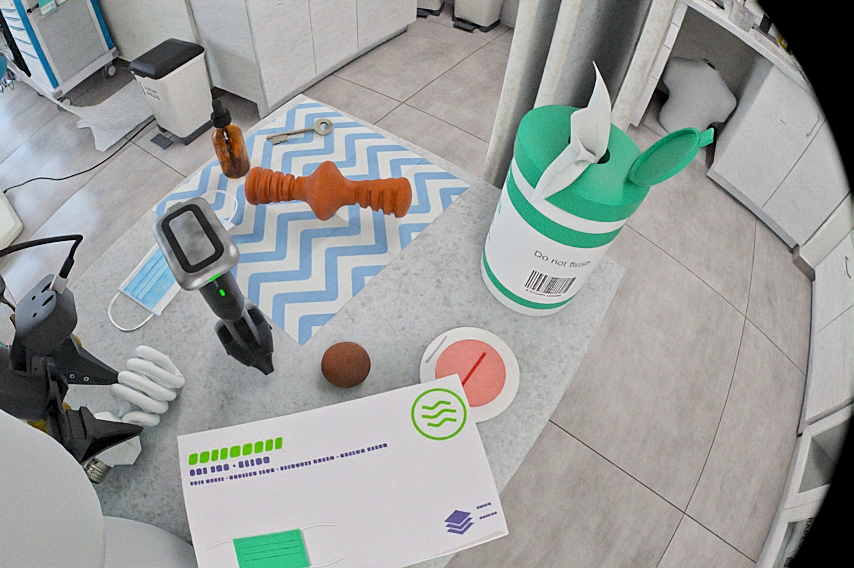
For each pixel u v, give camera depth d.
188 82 1.640
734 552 0.968
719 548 0.991
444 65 2.141
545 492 1.171
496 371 0.410
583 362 1.358
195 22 1.610
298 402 0.414
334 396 0.416
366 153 0.561
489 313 0.452
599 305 0.453
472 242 0.493
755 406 1.222
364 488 0.255
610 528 1.095
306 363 0.432
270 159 0.561
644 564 1.020
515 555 1.088
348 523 0.245
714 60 1.594
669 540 1.044
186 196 0.538
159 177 1.795
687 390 1.284
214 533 0.241
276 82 1.759
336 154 0.561
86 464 0.341
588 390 1.313
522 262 0.383
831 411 0.914
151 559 0.248
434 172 0.543
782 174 1.340
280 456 0.266
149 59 1.530
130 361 0.376
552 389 0.411
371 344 0.439
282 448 0.269
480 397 0.399
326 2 1.636
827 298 1.204
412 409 0.279
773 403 1.216
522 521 1.135
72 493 0.116
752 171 1.487
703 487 1.112
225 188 0.540
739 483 1.092
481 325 0.446
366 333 0.445
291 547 0.238
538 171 0.297
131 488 0.371
